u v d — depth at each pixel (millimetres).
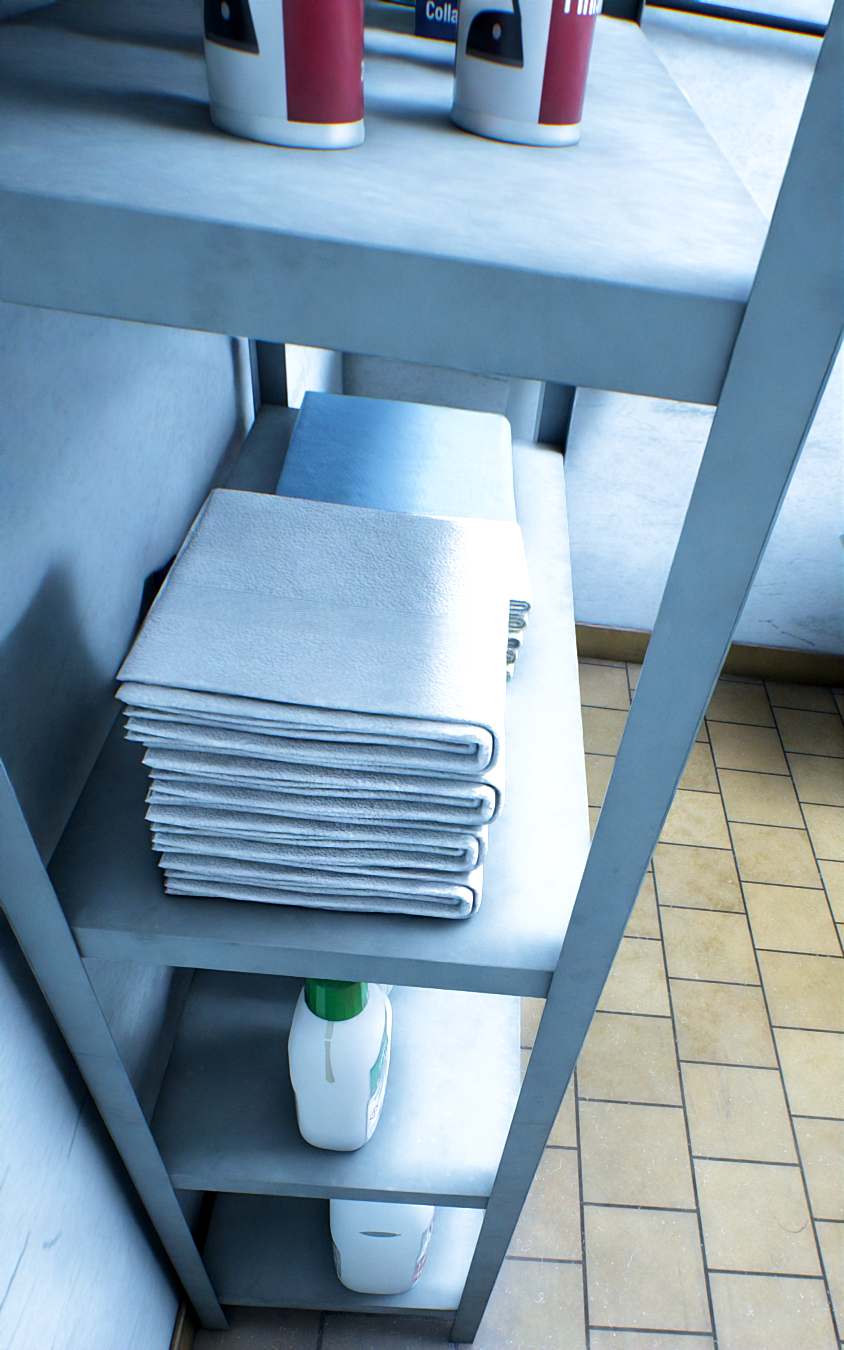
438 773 527
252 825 551
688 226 363
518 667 825
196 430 936
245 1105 935
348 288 304
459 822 557
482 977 612
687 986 1793
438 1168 918
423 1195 905
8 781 476
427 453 1006
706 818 2123
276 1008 1015
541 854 675
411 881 592
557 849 680
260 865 586
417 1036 1015
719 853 2052
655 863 2005
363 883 589
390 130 407
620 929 563
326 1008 747
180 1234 992
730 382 321
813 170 275
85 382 657
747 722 2390
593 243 328
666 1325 1368
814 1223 1505
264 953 596
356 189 335
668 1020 1734
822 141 270
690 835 2078
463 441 1037
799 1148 1592
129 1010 887
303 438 990
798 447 338
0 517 552
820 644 2452
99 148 327
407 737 506
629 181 402
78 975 613
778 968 1853
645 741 447
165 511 861
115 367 709
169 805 548
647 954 1833
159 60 443
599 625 2413
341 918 611
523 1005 1713
